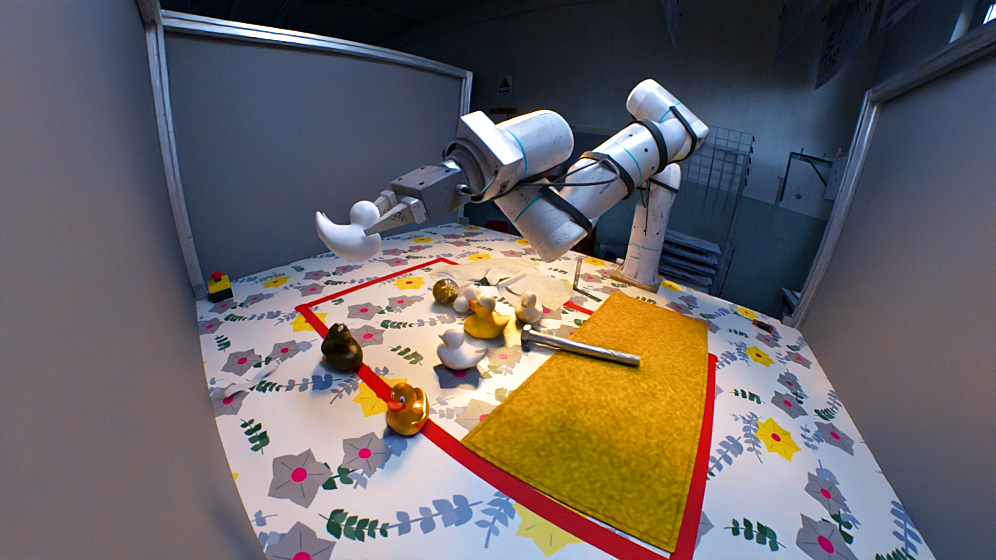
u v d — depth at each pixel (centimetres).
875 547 17.1
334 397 43.9
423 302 77.3
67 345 7.4
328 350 48.9
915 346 26.8
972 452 14.9
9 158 5.6
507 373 54.6
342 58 81.9
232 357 47.0
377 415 42.1
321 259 100.8
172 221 51.7
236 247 77.0
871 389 33.8
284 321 62.0
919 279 28.5
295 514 24.6
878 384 32.4
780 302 145.0
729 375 53.4
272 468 29.2
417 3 254.1
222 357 46.3
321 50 74.6
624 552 23.9
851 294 48.0
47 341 6.3
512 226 335.9
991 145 17.8
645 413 44.6
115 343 11.9
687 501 28.8
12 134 5.8
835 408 39.7
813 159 124.2
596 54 216.6
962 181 22.1
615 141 47.9
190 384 27.5
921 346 25.7
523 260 111.7
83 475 5.7
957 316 20.9
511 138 38.3
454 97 131.0
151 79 39.9
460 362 52.3
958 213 22.5
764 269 188.1
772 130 153.0
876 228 41.9
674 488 30.7
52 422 5.3
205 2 168.8
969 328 19.0
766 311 193.9
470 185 38.5
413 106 115.5
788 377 50.9
